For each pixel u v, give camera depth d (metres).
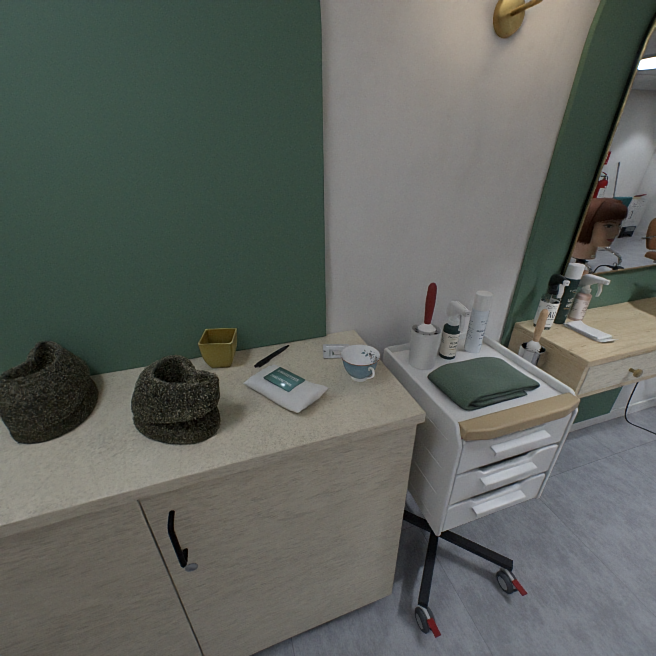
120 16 0.606
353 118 0.819
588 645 1.074
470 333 1.034
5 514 0.539
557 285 1.185
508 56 0.873
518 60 0.886
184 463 0.621
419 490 0.971
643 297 1.512
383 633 1.099
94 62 0.621
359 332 1.115
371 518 0.879
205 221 0.796
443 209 1.010
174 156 0.721
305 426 0.703
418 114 0.864
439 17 0.784
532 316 1.330
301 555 0.850
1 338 0.771
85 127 0.656
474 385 0.839
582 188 1.121
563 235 1.188
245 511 0.709
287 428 0.698
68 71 0.616
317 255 0.925
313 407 0.756
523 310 1.297
